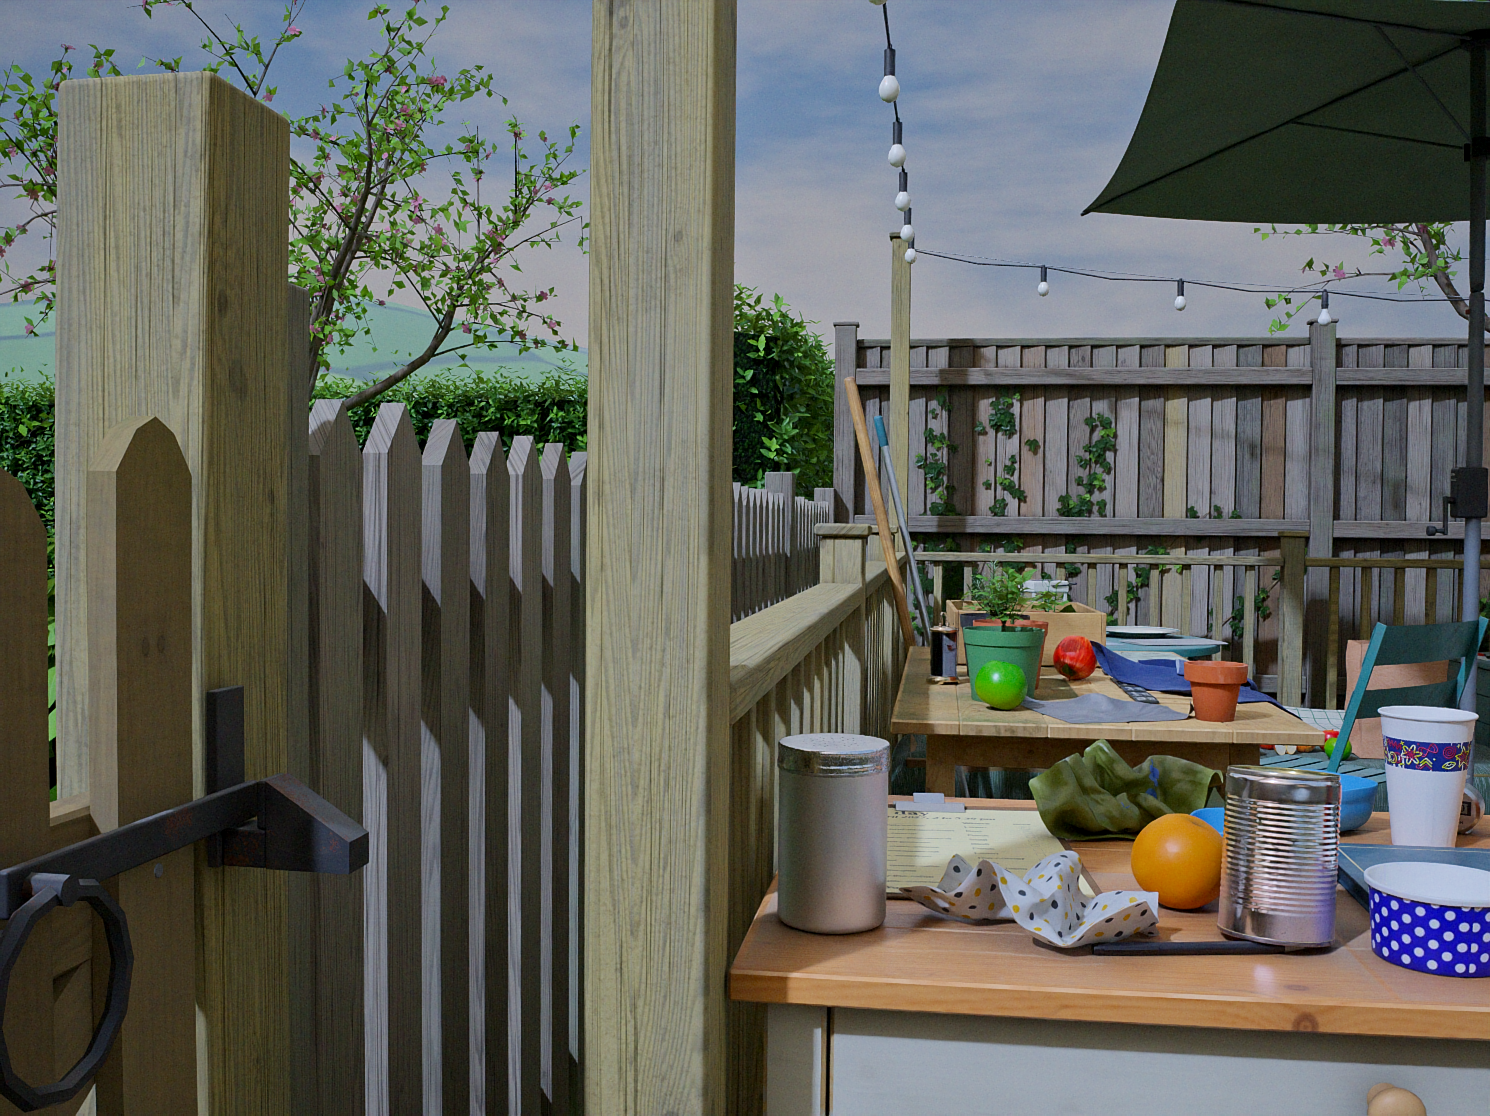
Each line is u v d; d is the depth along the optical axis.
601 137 0.751
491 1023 1.364
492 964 1.366
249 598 0.776
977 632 2.067
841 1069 0.826
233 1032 0.761
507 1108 1.418
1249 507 5.367
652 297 0.748
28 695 0.584
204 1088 0.740
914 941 0.870
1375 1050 0.777
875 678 3.210
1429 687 2.674
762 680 0.952
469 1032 1.347
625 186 0.749
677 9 0.742
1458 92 3.535
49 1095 0.544
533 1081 1.513
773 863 1.336
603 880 0.761
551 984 1.583
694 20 0.741
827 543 2.246
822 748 0.885
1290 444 5.342
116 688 0.649
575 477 1.695
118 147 0.733
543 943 1.583
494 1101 1.375
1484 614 5.223
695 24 0.741
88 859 0.598
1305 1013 0.760
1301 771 0.905
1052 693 2.201
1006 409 5.493
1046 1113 0.807
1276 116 3.581
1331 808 0.847
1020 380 5.442
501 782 1.389
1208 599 5.409
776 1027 0.827
